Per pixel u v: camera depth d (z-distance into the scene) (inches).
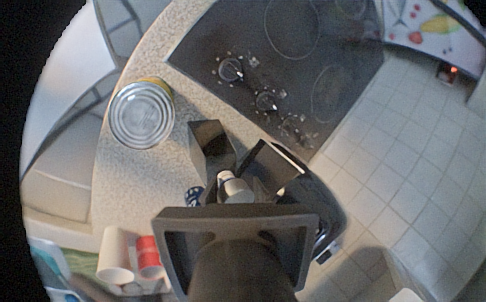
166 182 10.73
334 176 20.27
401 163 15.24
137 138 4.85
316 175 11.17
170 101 4.97
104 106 20.90
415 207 13.18
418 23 7.97
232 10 5.80
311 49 10.47
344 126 20.97
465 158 9.78
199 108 9.17
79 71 2.79
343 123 20.97
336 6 8.19
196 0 4.46
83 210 8.41
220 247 2.80
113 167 7.13
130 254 11.50
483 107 6.88
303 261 3.75
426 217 12.06
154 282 17.11
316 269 18.10
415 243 12.10
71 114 11.71
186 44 5.93
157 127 5.20
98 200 7.10
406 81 15.95
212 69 7.83
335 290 15.78
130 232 10.50
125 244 9.03
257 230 3.20
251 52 8.40
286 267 4.31
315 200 9.25
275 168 16.11
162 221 2.62
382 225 15.07
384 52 16.06
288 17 7.65
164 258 2.76
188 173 11.63
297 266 4.01
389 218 14.78
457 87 10.43
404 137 15.47
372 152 17.81
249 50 8.24
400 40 11.98
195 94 8.42
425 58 13.78
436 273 9.32
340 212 9.43
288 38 8.89
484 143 7.79
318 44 10.41
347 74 14.73
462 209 9.24
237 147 13.16
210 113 9.88
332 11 8.47
